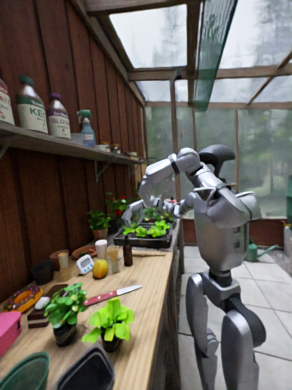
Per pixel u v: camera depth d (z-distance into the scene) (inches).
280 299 57.04
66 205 35.53
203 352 31.13
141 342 15.47
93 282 24.80
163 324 37.52
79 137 40.82
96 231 39.19
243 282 65.91
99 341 15.86
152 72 69.90
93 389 12.34
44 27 32.66
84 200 41.77
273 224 90.04
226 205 13.04
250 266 76.45
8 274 24.11
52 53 33.96
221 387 35.69
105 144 46.90
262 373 37.79
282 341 44.03
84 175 42.83
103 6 42.63
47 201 30.80
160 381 27.94
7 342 16.14
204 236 24.31
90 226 40.13
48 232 30.73
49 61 33.06
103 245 29.55
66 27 38.56
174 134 69.93
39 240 28.87
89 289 23.28
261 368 38.63
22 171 26.45
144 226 44.98
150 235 38.27
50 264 27.29
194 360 40.29
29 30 29.51
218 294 23.53
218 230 21.56
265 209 307.10
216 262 22.93
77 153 34.06
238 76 61.99
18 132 18.45
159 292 21.73
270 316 50.84
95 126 48.15
